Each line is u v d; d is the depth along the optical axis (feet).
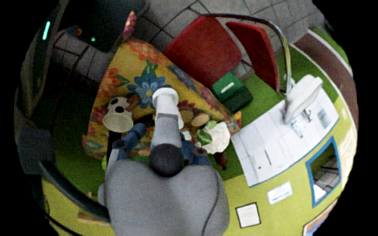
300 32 1.919
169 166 0.184
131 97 0.928
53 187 0.650
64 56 1.493
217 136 1.486
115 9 0.992
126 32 0.624
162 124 0.293
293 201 1.396
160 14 1.876
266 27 2.273
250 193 2.579
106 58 2.387
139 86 0.912
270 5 1.398
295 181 1.690
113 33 1.410
